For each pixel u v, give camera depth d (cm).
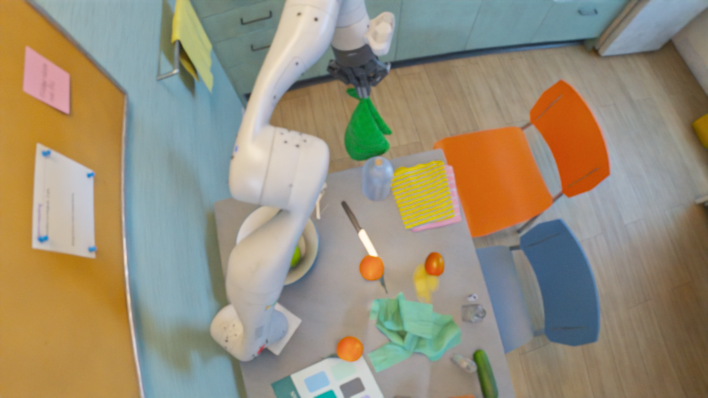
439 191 103.7
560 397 152.6
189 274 82.9
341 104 199.7
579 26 187.0
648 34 192.1
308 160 37.7
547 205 133.5
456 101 200.5
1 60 35.2
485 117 197.5
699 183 186.3
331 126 195.5
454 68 207.6
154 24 85.8
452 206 103.0
